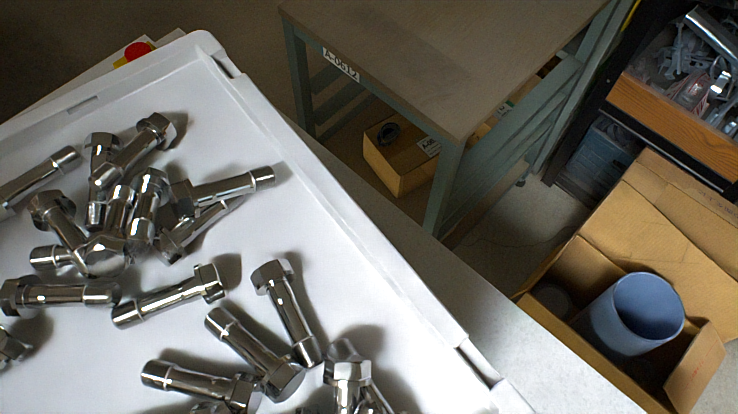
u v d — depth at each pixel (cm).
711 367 124.7
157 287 34.2
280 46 211.0
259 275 32.3
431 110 91.7
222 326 31.5
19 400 30.7
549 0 105.1
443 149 94.9
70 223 33.0
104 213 35.1
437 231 124.7
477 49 98.5
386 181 137.7
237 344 31.0
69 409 30.5
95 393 31.0
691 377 121.4
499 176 143.3
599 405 66.5
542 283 166.1
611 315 121.1
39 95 196.0
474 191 128.8
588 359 130.2
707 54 147.2
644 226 125.5
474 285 73.5
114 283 31.7
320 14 101.9
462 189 127.3
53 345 32.2
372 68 95.8
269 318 33.5
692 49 144.5
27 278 32.0
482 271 168.5
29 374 31.4
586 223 139.7
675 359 144.5
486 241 173.5
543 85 127.2
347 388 28.4
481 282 73.8
